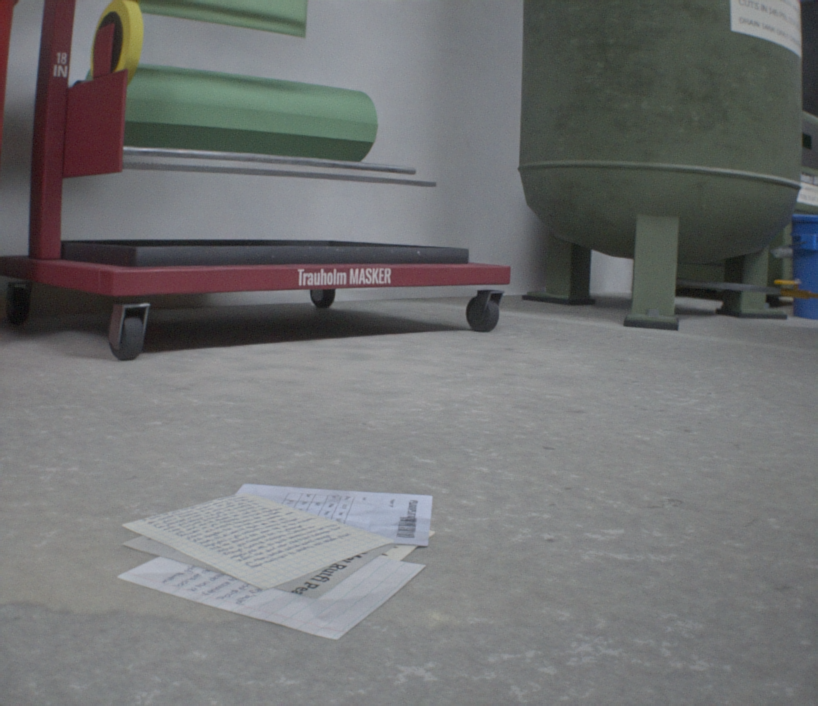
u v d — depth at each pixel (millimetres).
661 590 396
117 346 983
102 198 1458
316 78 1732
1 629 317
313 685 302
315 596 379
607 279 2502
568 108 1632
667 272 1597
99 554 410
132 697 281
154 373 916
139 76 1120
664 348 1293
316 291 1676
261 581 391
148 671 301
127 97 1102
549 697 298
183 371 937
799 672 307
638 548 454
